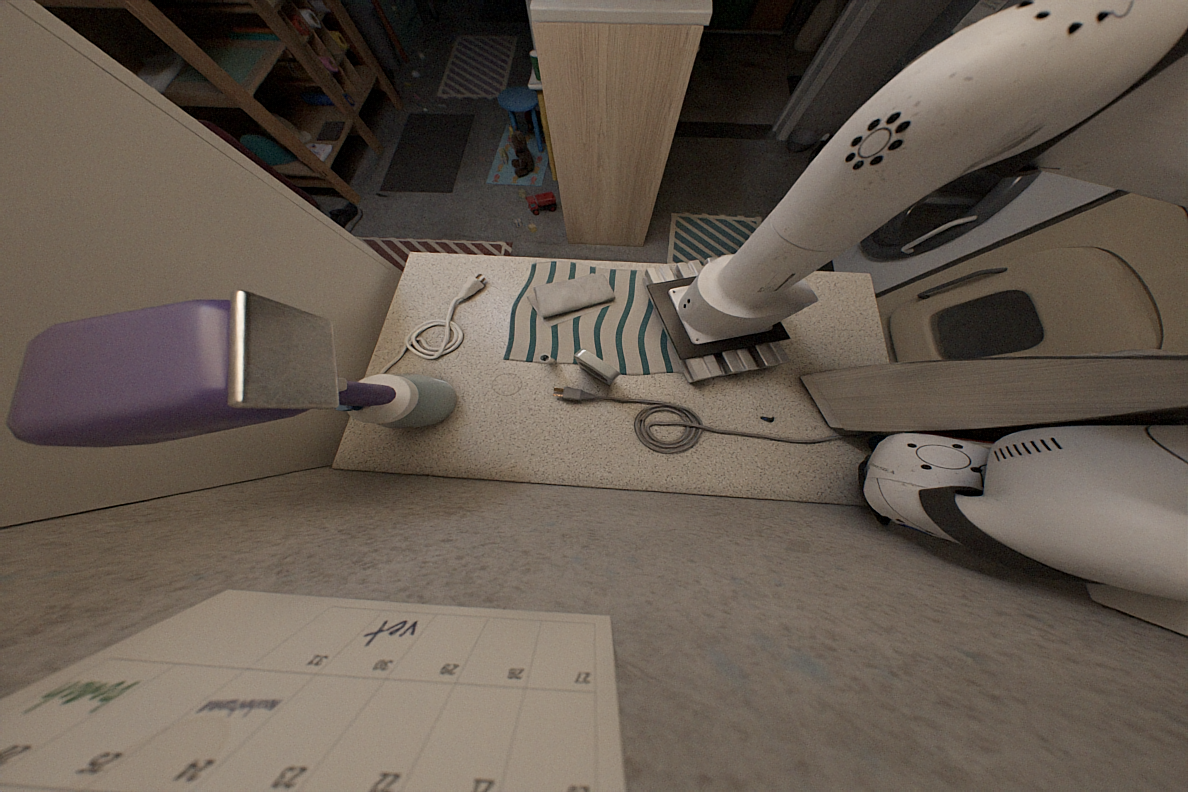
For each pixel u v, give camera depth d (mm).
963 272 821
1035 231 713
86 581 132
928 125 116
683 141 1746
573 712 87
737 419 378
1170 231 521
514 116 1590
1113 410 159
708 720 88
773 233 203
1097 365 159
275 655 100
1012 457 169
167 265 227
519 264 456
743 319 293
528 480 358
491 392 393
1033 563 154
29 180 171
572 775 72
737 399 387
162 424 123
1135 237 556
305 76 1411
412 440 374
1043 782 78
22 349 174
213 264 253
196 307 132
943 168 128
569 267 452
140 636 104
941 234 852
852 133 136
